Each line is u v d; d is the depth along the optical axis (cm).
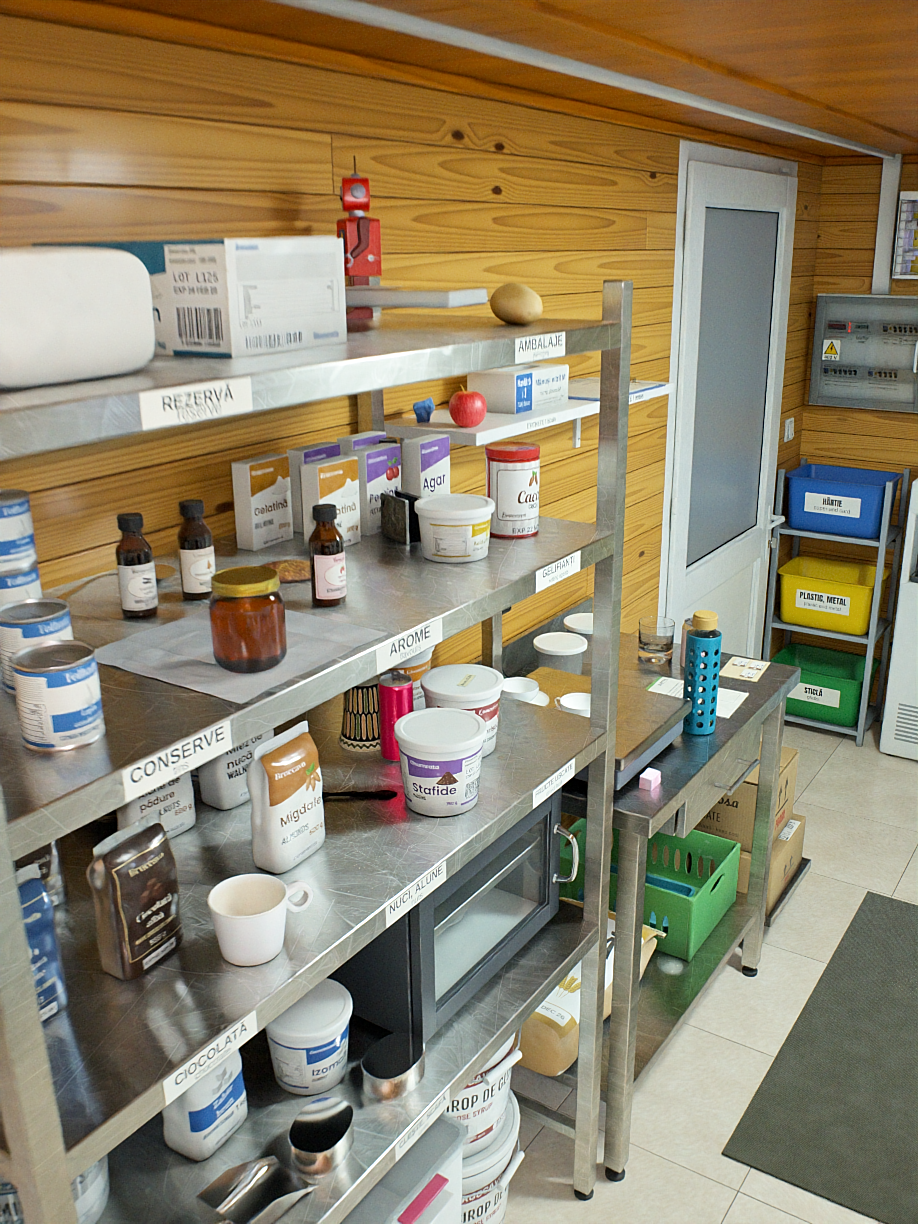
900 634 387.3
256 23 152.1
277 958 124.1
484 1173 192.9
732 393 351.6
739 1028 263.7
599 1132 232.7
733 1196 215.8
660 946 256.9
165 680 113.8
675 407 313.6
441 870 144.1
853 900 314.9
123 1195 137.7
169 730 102.3
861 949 291.5
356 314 171.3
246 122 161.2
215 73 154.5
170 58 147.6
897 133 297.8
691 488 335.5
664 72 199.0
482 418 193.3
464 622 138.4
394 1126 149.2
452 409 192.2
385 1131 148.4
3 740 100.3
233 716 105.8
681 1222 210.1
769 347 373.4
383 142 187.7
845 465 414.7
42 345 90.9
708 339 327.0
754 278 351.1
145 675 115.3
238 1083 147.2
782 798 292.8
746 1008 270.6
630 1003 205.0
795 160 365.0
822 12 145.6
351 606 137.1
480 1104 189.5
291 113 168.4
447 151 203.3
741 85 204.8
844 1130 230.9
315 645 123.5
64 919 131.3
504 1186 195.9
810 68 193.0
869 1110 236.2
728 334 340.0
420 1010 160.9
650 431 301.8
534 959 184.7
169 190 151.5
